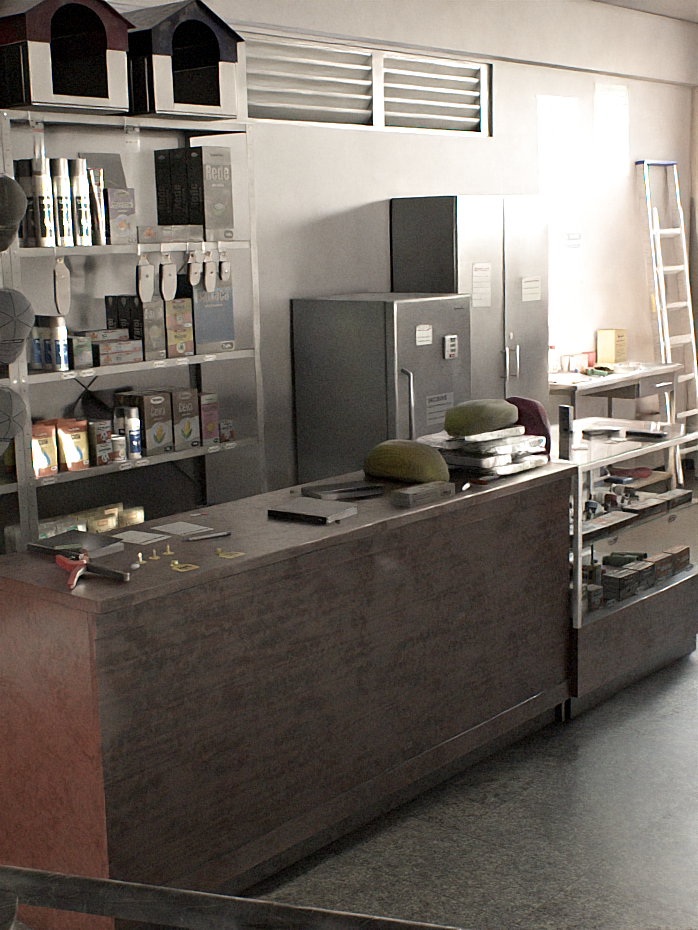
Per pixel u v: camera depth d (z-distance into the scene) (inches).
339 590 139.82
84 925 123.11
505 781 160.57
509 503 162.33
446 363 232.08
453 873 138.07
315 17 227.72
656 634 193.84
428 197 247.00
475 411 166.12
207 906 40.43
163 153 202.12
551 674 174.55
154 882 123.58
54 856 124.68
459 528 155.34
